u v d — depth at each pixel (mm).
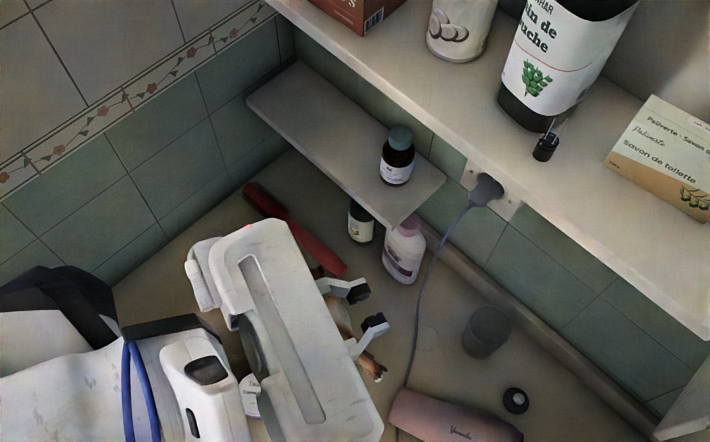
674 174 443
